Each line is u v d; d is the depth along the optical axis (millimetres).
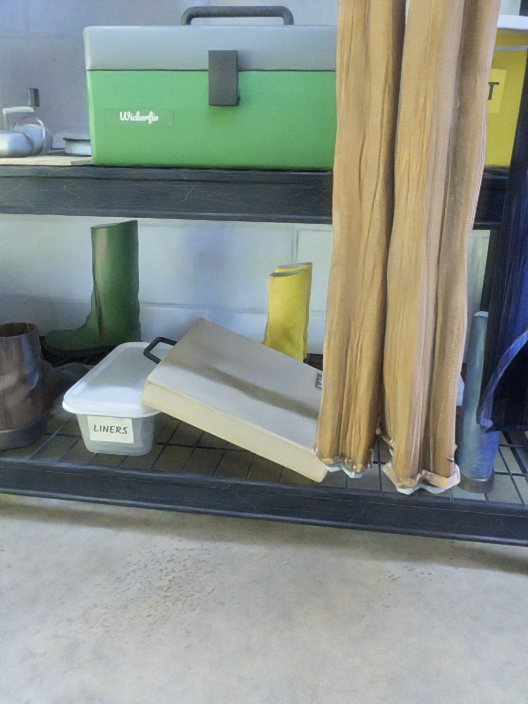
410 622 806
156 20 1316
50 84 1392
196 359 1003
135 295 1373
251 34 738
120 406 918
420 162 481
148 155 797
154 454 1225
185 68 758
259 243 1436
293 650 759
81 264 1520
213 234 1446
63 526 994
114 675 719
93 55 766
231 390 952
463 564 919
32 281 1554
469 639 779
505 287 598
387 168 572
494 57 898
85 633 780
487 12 457
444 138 478
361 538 976
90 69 773
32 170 802
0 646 757
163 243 1471
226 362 1040
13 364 947
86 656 745
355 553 940
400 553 942
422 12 507
